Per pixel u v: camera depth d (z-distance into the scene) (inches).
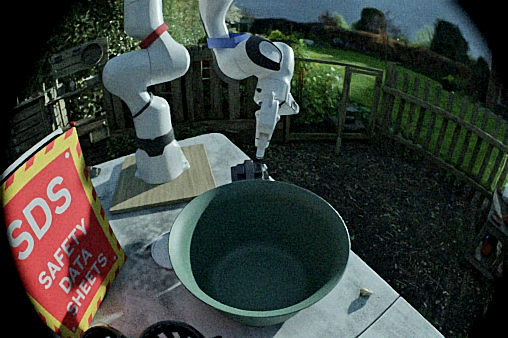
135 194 24.28
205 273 16.14
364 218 65.34
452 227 59.68
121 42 128.84
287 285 16.52
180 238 13.53
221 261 18.01
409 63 566.27
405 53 570.43
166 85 87.09
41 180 8.50
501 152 51.85
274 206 18.15
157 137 23.76
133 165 29.50
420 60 528.68
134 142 93.33
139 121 22.33
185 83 85.26
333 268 12.27
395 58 608.86
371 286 16.24
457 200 71.78
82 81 116.37
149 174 25.65
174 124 93.22
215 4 18.12
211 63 82.18
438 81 478.01
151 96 21.86
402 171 88.71
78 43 101.50
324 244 15.35
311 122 125.28
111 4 104.28
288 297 15.64
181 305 14.74
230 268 17.70
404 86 84.38
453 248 52.27
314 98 120.04
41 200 8.53
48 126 78.21
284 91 22.26
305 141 106.90
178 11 241.23
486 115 54.37
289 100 23.24
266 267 17.91
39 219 8.33
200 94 88.61
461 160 70.23
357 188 77.81
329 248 14.54
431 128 79.55
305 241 17.43
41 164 8.41
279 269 17.77
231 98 91.18
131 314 13.30
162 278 16.51
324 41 823.81
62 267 9.89
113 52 129.56
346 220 64.51
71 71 83.39
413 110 84.72
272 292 16.00
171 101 89.36
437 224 61.50
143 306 14.10
